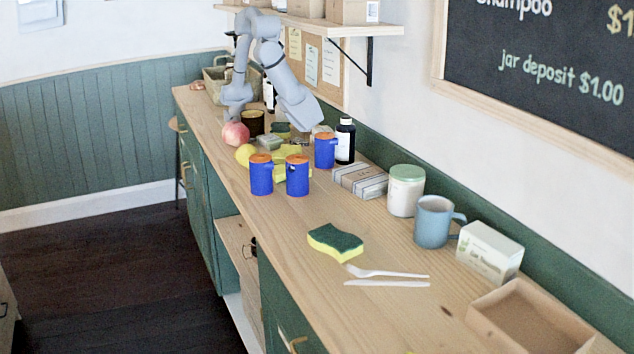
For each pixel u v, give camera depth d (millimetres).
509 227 861
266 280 1057
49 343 1713
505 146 859
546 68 707
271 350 1180
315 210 1086
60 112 2468
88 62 2446
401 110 1186
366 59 1300
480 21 833
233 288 1993
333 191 1177
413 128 1150
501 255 787
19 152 2424
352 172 1202
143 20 2501
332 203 1118
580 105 654
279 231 999
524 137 806
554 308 688
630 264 604
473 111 929
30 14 2067
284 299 940
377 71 1258
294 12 1284
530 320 709
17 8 2035
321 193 1166
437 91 996
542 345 649
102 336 1810
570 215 724
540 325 694
